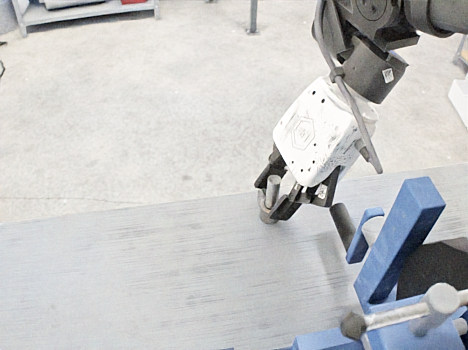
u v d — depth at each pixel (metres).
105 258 0.505
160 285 0.481
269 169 0.529
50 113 2.132
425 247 0.322
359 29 0.398
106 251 0.512
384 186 0.587
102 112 2.130
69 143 1.969
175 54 2.517
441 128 2.062
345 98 0.415
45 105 2.181
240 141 1.976
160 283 0.483
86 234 0.529
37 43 2.666
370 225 0.405
